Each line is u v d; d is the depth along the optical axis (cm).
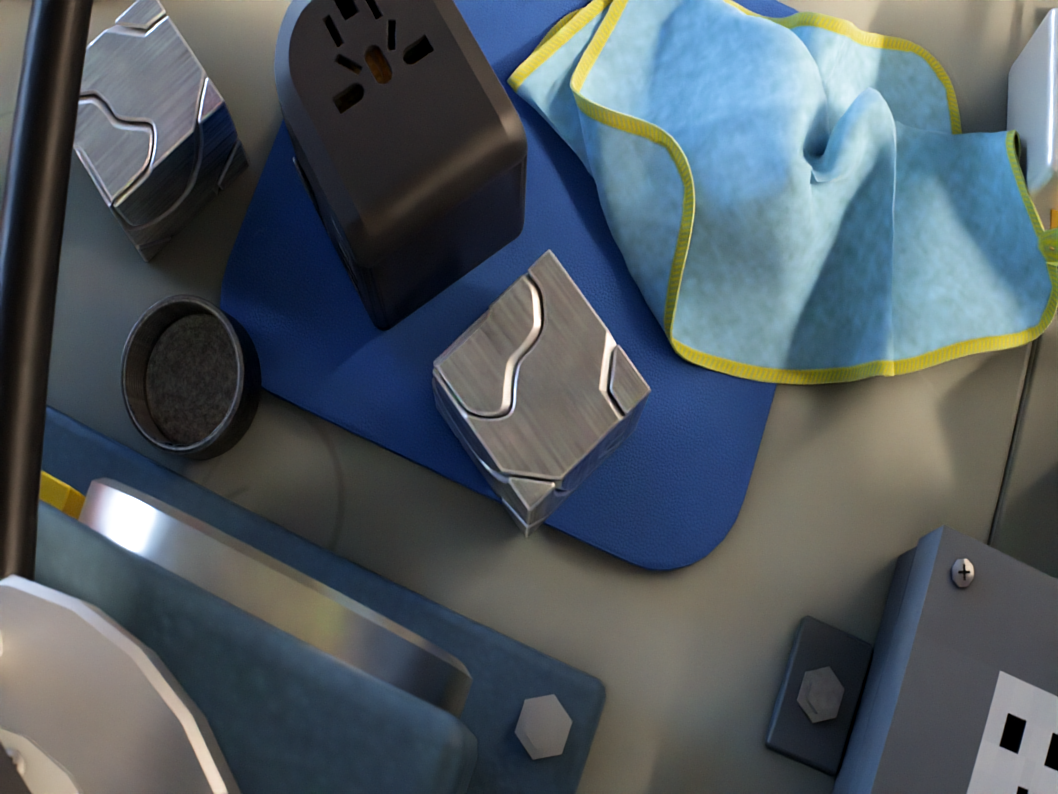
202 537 26.5
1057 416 40.4
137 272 40.7
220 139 38.7
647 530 39.1
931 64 42.5
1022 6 43.3
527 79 41.0
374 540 39.3
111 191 36.6
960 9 43.1
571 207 41.0
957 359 40.7
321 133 34.3
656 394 39.9
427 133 34.4
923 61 42.5
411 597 37.7
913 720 34.0
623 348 40.2
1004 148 39.6
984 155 40.8
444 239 36.5
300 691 25.1
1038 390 40.5
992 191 40.7
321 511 39.4
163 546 26.7
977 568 34.9
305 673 25.2
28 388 24.8
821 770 37.8
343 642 26.8
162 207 38.9
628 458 39.5
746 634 38.9
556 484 35.6
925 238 41.1
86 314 40.4
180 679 25.1
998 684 34.3
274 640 25.4
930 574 34.9
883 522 39.6
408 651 27.8
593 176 40.3
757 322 40.0
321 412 39.6
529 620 38.9
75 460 38.1
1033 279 39.9
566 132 40.8
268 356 39.9
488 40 42.0
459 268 39.4
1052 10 38.4
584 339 35.6
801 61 38.3
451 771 25.0
